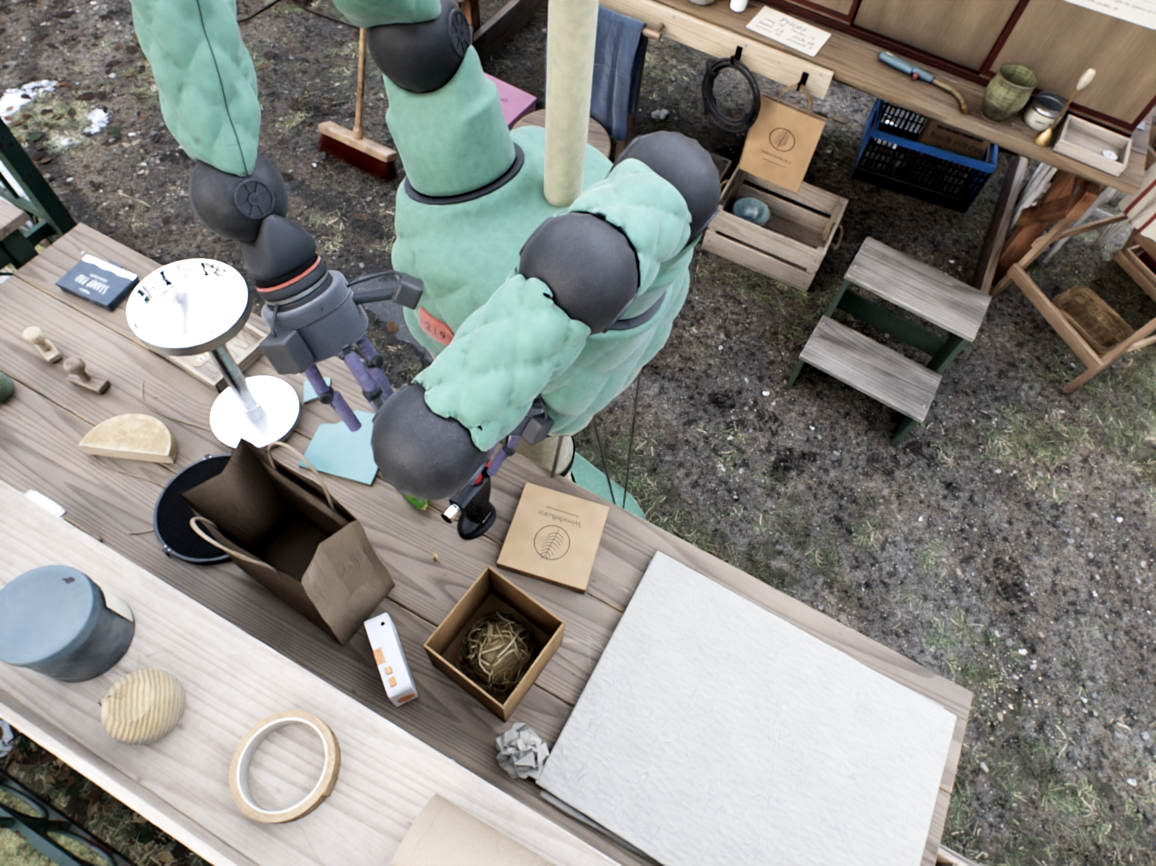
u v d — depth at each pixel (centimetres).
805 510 220.2
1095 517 228.6
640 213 63.3
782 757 102.0
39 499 104.8
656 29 207.1
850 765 102.3
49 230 216.6
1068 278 282.0
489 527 116.5
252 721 68.6
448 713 102.4
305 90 295.5
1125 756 192.2
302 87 296.3
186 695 69.2
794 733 103.7
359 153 268.9
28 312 129.3
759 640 110.1
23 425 118.3
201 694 69.3
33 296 131.1
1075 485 233.9
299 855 63.6
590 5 73.4
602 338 88.1
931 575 213.3
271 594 108.4
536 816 66.8
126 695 64.1
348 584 100.8
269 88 294.1
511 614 109.9
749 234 256.1
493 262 90.4
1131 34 176.6
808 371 247.1
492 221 92.3
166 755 66.5
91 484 114.4
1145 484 236.7
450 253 91.4
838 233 282.6
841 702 106.5
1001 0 185.2
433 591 111.0
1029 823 181.7
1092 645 207.0
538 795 98.3
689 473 222.8
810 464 228.5
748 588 116.0
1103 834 182.0
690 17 204.9
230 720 68.4
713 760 100.9
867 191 296.7
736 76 328.0
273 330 64.9
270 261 62.3
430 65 82.4
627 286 60.5
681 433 229.8
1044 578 216.2
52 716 67.2
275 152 276.0
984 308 217.0
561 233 59.0
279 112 287.4
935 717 106.8
